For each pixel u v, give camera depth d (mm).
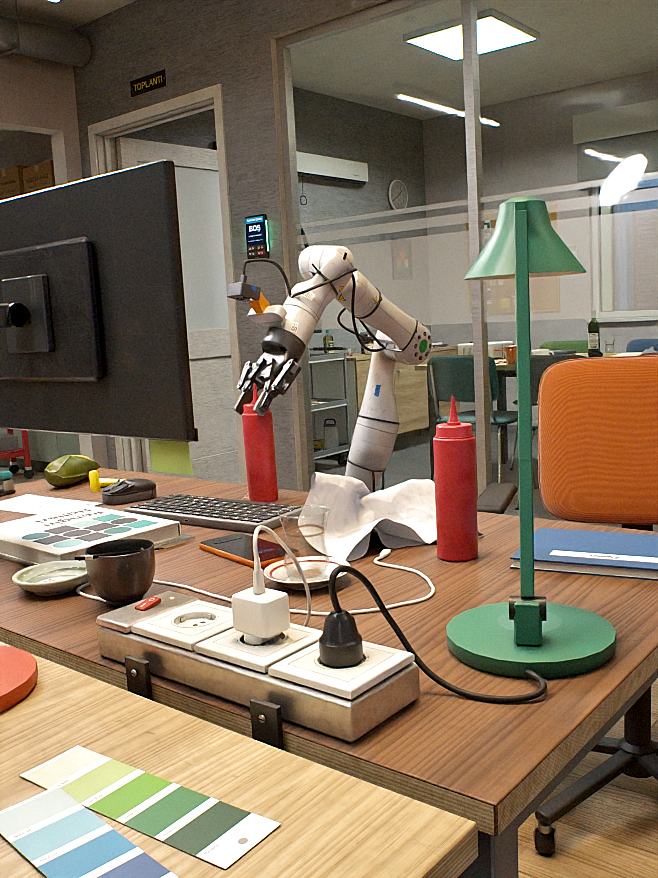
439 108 6898
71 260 1048
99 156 4602
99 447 4888
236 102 3903
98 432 1098
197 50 4012
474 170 3234
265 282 3951
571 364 1950
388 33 4964
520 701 675
